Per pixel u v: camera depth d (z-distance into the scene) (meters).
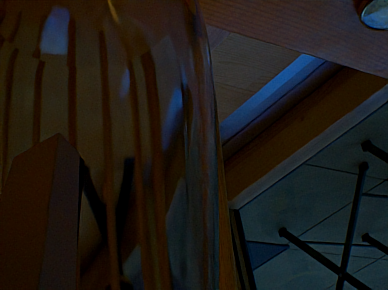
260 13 0.558
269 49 1.946
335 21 0.579
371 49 0.616
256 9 0.553
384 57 0.628
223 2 0.541
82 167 0.155
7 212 0.144
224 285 0.983
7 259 0.133
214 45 1.097
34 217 0.137
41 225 0.134
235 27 0.566
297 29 0.580
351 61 0.625
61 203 0.141
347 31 0.592
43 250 0.129
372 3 0.558
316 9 0.564
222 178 1.037
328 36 0.593
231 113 2.156
